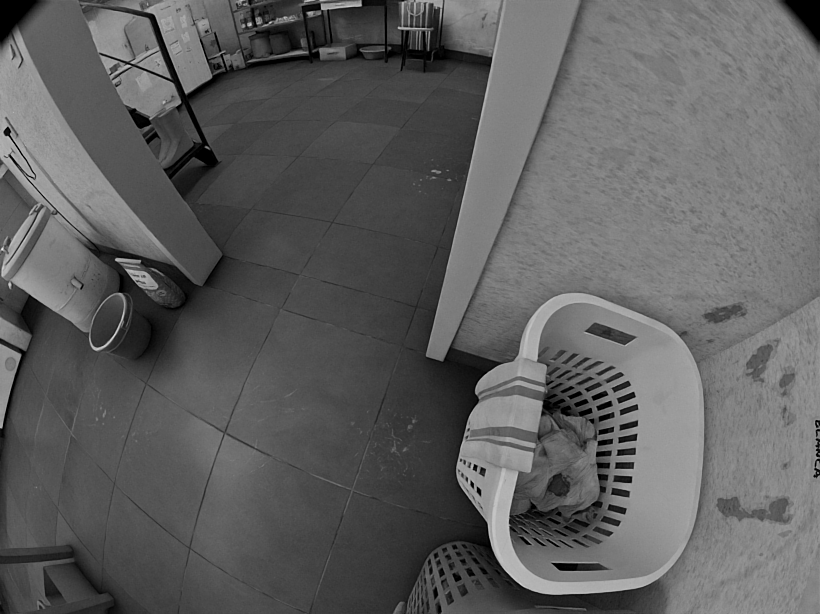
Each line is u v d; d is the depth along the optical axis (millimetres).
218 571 605
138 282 773
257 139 1412
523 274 434
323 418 819
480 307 566
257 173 1256
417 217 1126
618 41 108
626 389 491
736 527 204
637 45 102
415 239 1079
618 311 366
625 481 555
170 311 937
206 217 1135
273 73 2050
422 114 1516
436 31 1805
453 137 1402
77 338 869
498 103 204
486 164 274
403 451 792
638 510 357
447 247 1069
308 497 729
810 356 153
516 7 113
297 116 1520
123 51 998
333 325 934
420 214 1133
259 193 1188
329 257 1037
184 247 823
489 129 233
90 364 827
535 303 492
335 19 1895
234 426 793
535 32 129
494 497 278
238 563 626
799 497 109
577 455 422
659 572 220
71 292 678
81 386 783
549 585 231
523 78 173
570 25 111
